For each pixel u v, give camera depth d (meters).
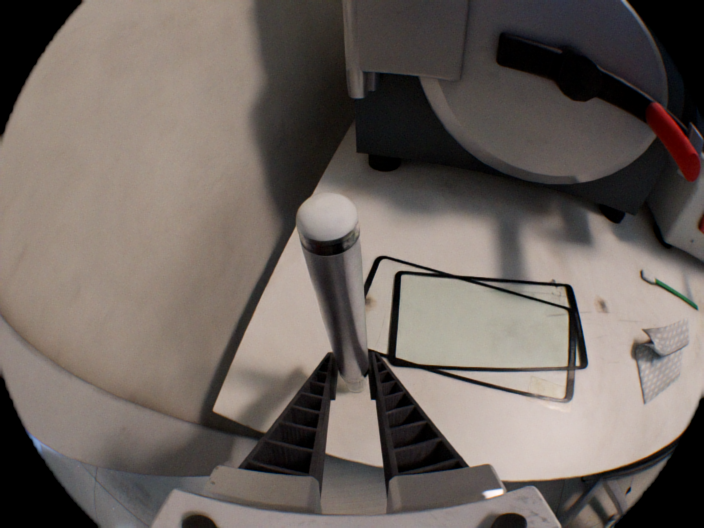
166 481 0.671
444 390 0.156
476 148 0.204
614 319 0.170
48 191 0.076
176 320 0.182
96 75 0.081
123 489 0.602
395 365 0.165
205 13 0.132
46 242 0.080
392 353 0.169
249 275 0.277
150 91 0.120
